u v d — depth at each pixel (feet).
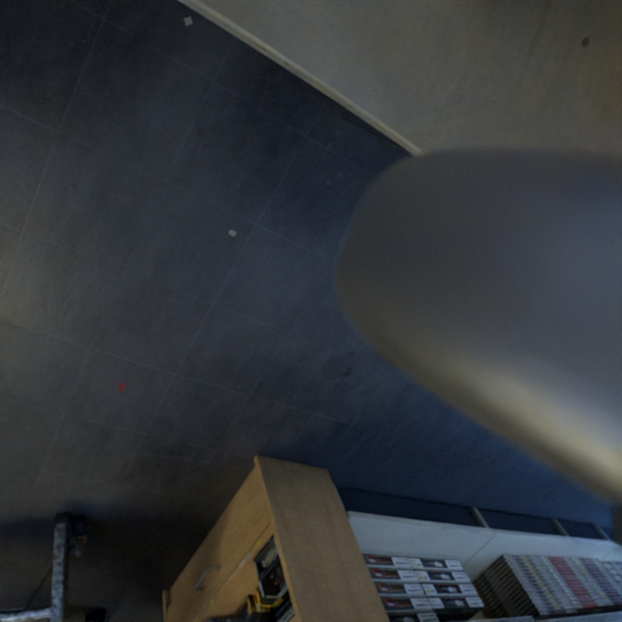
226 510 5.103
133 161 3.043
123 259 3.370
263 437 4.710
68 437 4.034
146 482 4.584
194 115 3.007
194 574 5.118
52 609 3.802
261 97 3.069
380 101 0.712
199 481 4.785
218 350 4.019
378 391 4.837
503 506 7.013
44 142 2.816
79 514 4.560
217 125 3.083
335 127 3.318
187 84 2.896
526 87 0.765
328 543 4.261
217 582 4.624
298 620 3.422
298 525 4.258
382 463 5.497
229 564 4.545
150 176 3.127
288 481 4.717
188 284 3.625
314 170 3.443
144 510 4.788
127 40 2.666
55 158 2.885
